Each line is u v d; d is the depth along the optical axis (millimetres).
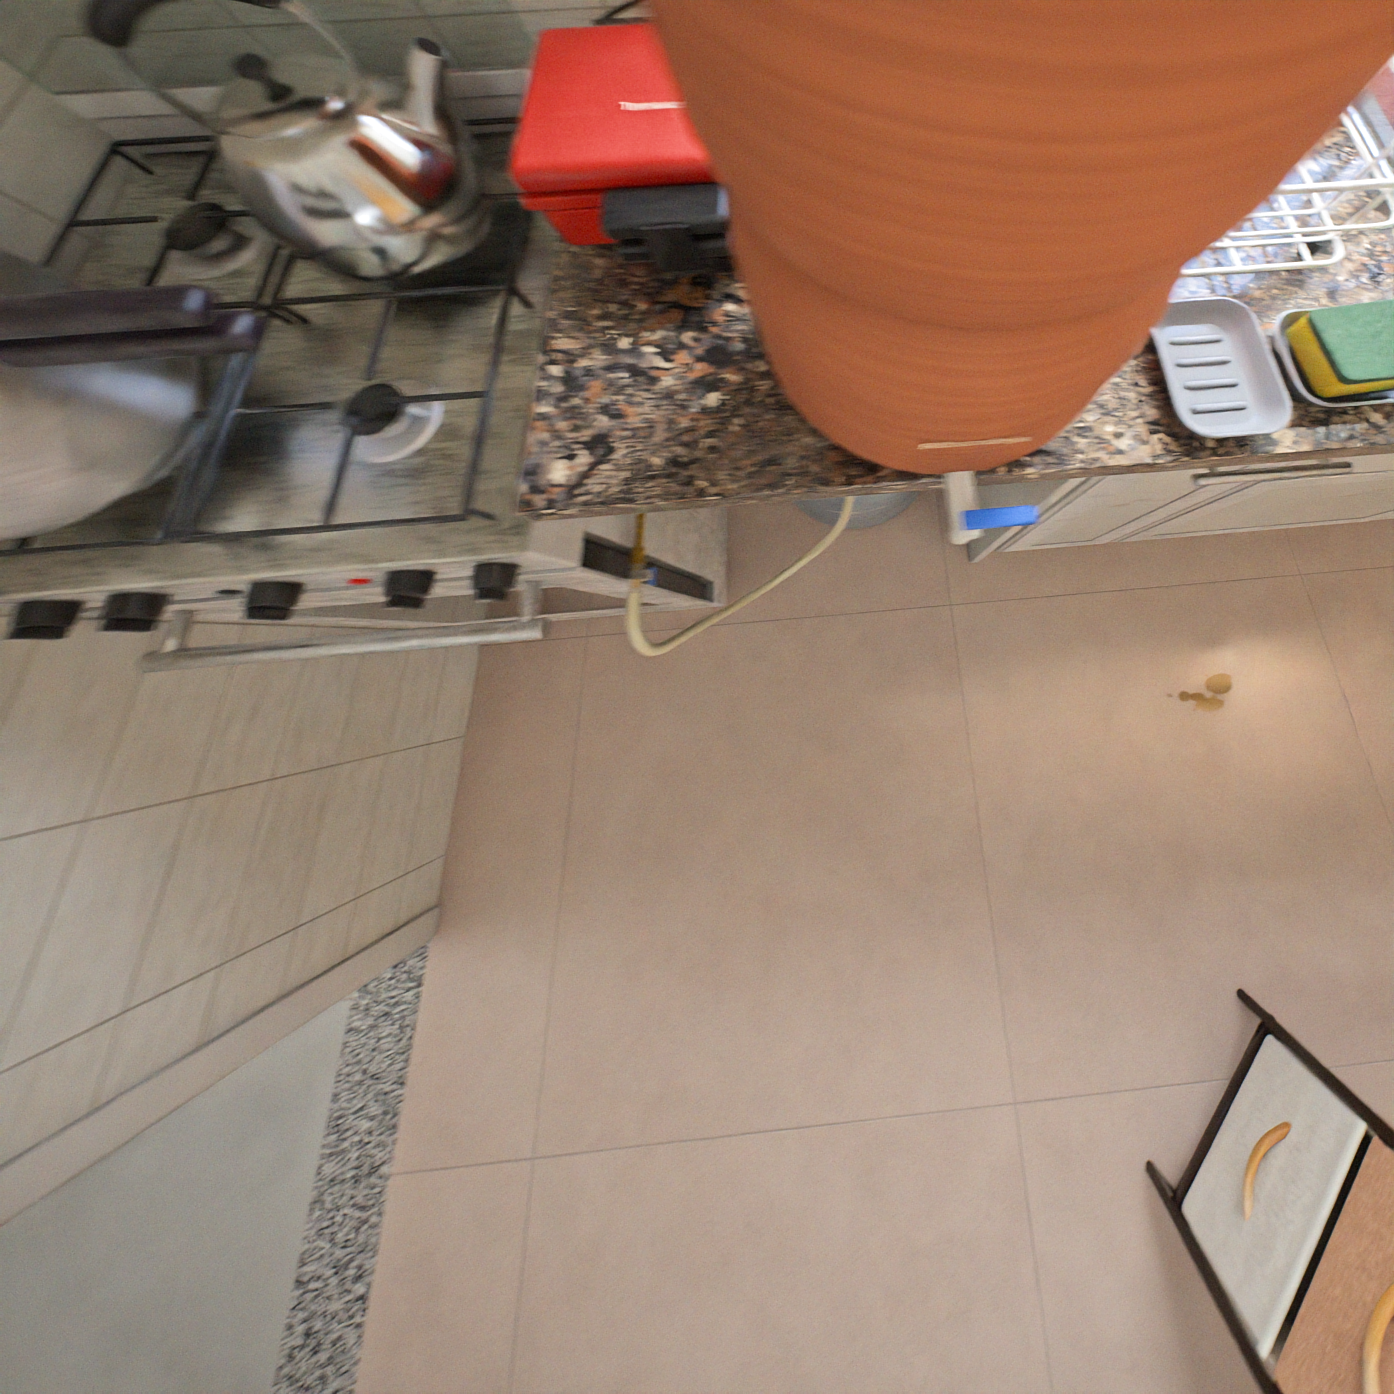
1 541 490
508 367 554
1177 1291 866
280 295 545
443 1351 844
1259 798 1109
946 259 171
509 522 496
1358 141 473
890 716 1164
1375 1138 715
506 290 542
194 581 478
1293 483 739
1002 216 151
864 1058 966
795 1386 831
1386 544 1297
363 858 907
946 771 1127
